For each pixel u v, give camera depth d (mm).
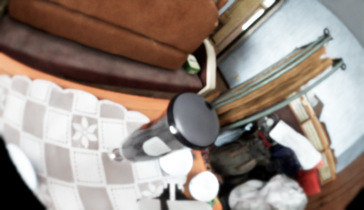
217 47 4026
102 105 329
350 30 849
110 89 668
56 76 389
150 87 792
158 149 94
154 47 653
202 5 611
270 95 731
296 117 1062
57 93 216
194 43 785
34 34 236
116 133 303
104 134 271
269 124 1131
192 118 79
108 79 579
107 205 114
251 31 2196
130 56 666
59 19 302
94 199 103
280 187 395
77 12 348
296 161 703
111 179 189
